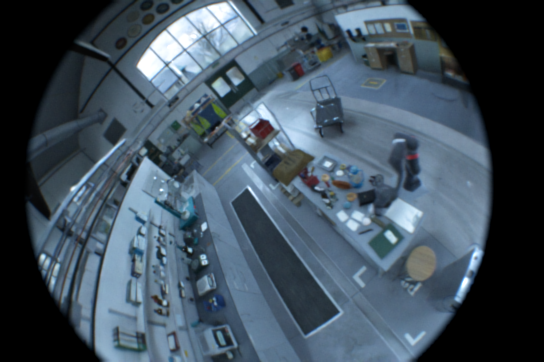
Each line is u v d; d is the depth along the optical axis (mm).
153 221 2406
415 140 774
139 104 6168
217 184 4869
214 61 6439
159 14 4197
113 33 3604
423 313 845
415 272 886
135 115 6356
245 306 1608
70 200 1117
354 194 1447
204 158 6793
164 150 7848
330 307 1610
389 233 1058
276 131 2950
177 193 3419
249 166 4444
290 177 2553
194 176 3862
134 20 3762
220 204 3909
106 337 563
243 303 1632
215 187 4837
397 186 931
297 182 2001
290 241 2544
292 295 1987
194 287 1850
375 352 910
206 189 3853
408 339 766
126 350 613
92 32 2842
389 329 1055
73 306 510
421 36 1708
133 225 1928
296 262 2272
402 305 1091
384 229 1104
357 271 1702
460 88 1475
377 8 2088
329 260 2025
